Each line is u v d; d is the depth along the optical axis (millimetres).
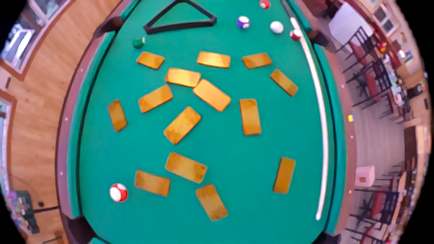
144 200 355
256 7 572
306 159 394
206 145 400
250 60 461
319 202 355
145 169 378
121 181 364
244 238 332
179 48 478
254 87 446
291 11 595
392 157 1121
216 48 480
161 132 405
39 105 685
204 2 567
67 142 337
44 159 747
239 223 346
